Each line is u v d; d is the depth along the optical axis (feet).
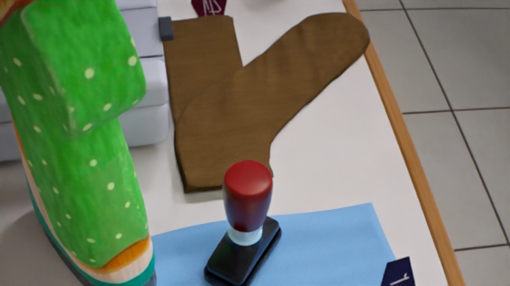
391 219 1.649
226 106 1.779
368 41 1.964
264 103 1.806
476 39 5.737
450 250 1.610
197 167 1.668
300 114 1.812
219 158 1.689
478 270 4.522
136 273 1.398
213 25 1.960
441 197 4.823
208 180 1.637
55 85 0.901
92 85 0.932
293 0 2.061
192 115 1.759
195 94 1.811
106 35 0.907
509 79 5.495
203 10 2.013
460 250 4.605
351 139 1.774
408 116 5.213
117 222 1.250
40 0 0.839
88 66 0.911
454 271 1.581
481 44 5.706
